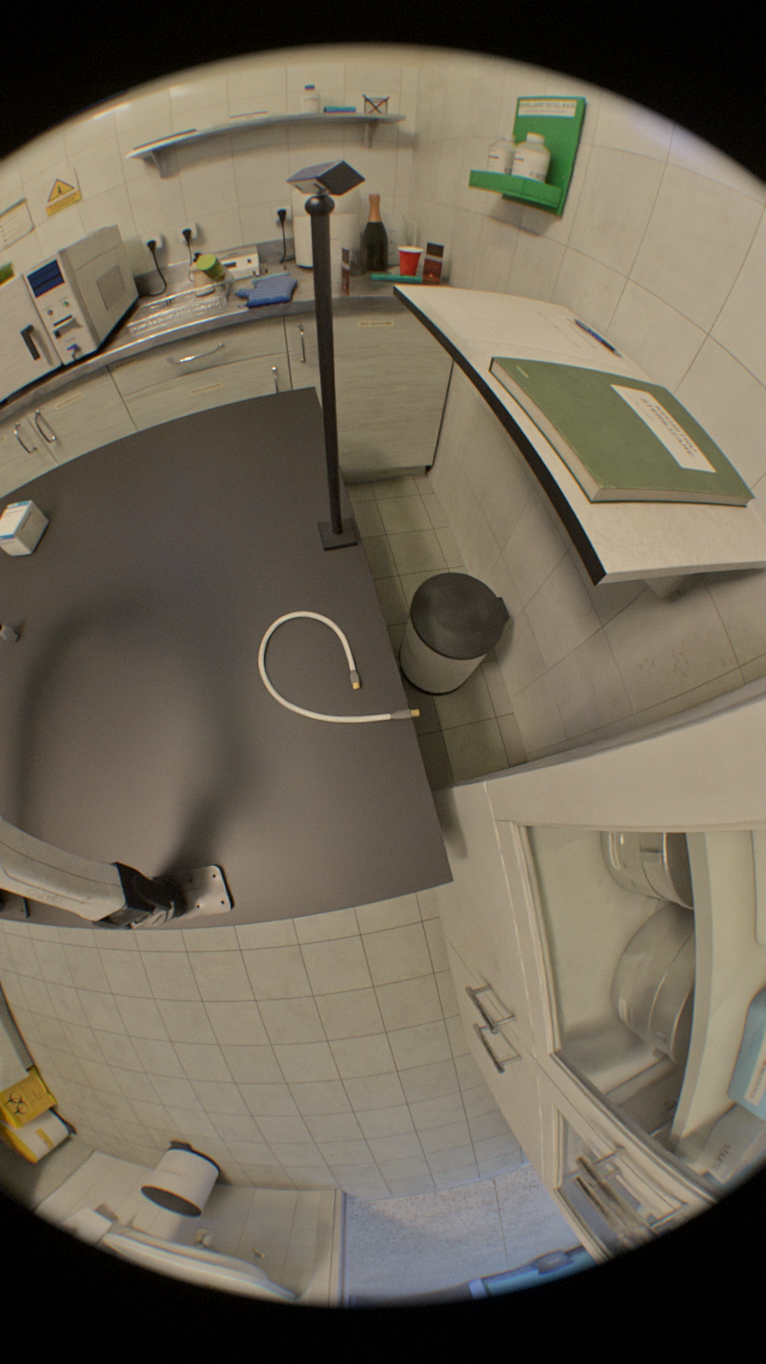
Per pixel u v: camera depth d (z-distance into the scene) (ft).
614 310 1.264
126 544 2.203
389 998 3.281
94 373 2.430
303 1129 2.524
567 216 0.997
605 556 0.862
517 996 1.330
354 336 2.946
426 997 3.284
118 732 1.825
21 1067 1.903
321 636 2.012
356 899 1.615
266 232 2.624
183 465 2.430
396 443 4.496
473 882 1.902
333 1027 3.142
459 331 1.250
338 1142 2.445
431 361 3.355
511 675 4.207
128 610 2.049
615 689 2.456
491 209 1.491
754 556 0.923
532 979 1.161
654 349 1.183
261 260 3.006
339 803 1.756
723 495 0.935
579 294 1.422
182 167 1.205
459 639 3.216
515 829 1.281
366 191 2.192
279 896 1.609
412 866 1.668
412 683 4.288
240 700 1.898
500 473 3.357
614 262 1.008
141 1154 1.864
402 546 4.972
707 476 0.935
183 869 1.626
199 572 2.129
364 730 1.865
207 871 1.600
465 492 4.277
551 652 3.274
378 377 3.491
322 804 1.752
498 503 3.579
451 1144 2.403
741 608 1.281
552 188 0.807
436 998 3.278
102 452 2.540
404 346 3.137
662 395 1.113
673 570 0.893
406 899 3.660
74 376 2.275
